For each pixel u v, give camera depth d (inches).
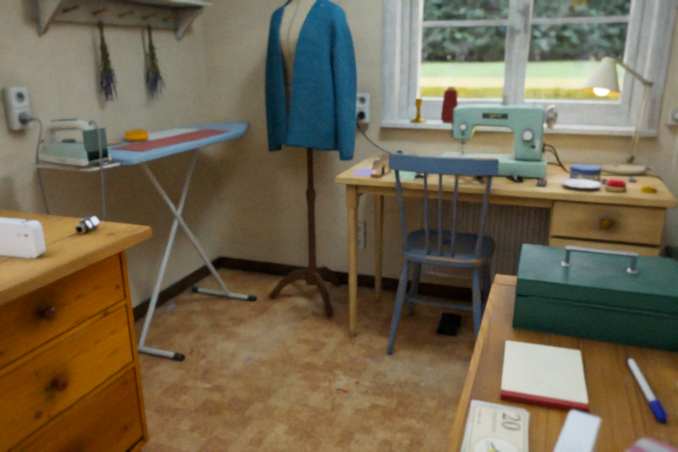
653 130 92.41
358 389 83.70
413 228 113.52
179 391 83.53
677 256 91.95
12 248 51.93
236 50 116.11
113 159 76.44
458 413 27.63
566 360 31.66
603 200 76.53
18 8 77.11
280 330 101.87
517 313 35.74
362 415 77.65
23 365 50.86
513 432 25.85
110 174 96.46
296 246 124.21
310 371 88.56
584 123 100.85
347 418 77.03
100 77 92.24
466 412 27.70
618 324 33.75
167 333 101.07
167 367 90.01
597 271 36.02
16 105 76.65
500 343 34.29
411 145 108.92
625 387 29.68
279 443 72.16
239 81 117.84
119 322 62.15
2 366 48.81
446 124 103.58
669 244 97.94
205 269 126.18
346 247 119.99
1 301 44.73
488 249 90.21
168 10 105.48
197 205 121.75
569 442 20.36
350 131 98.29
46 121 83.16
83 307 56.94
